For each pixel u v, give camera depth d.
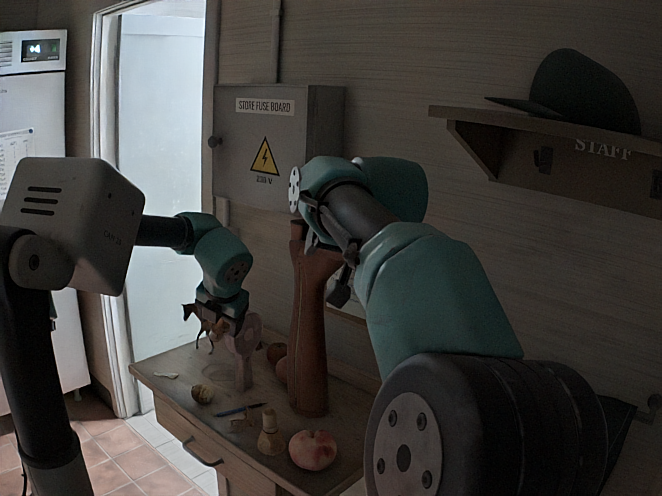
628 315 0.837
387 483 0.255
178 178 2.457
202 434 1.146
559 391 0.239
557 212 0.901
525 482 0.206
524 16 0.849
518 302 0.993
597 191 0.821
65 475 0.321
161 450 2.332
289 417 1.174
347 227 0.437
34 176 0.320
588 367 0.909
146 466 2.205
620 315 0.848
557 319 0.941
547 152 0.869
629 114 0.626
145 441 2.383
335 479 0.974
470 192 1.018
